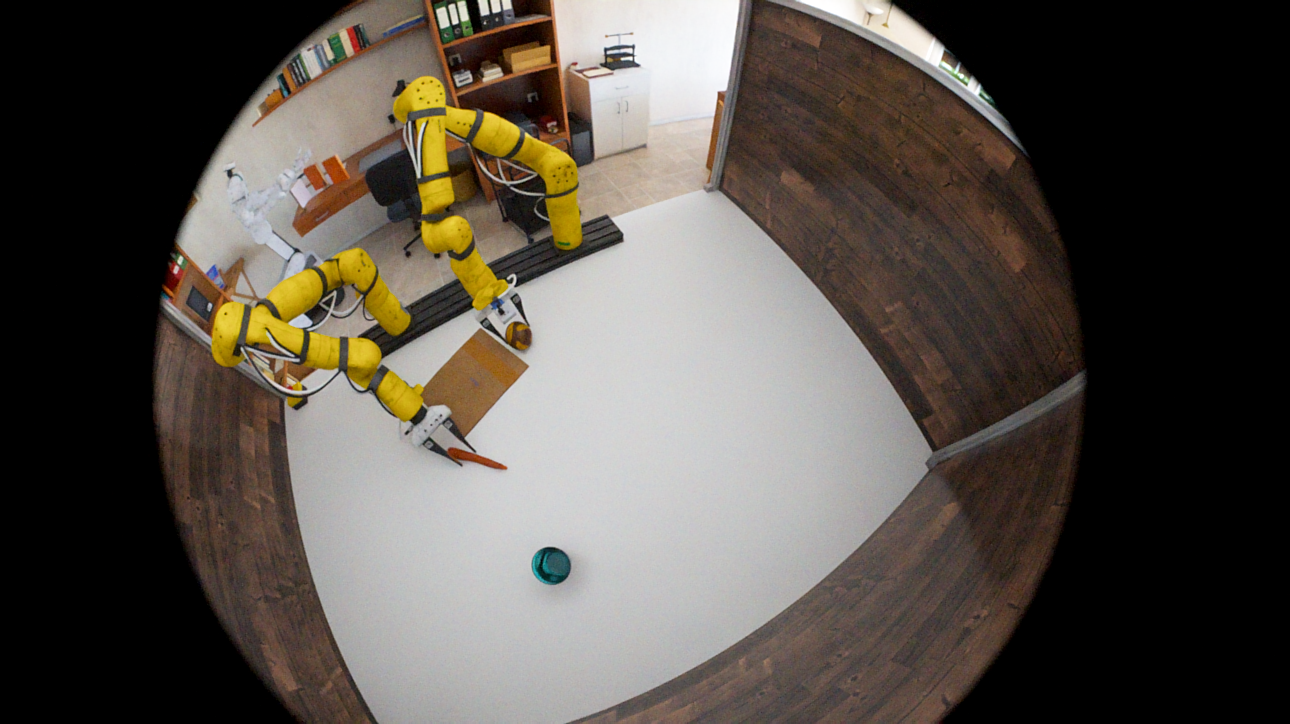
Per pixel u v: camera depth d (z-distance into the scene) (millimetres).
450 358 991
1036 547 204
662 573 761
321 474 848
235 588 394
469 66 1799
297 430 905
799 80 662
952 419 732
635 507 826
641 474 858
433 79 470
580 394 944
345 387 967
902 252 704
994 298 489
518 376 964
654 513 819
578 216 1007
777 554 765
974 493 483
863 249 825
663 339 1006
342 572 731
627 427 906
